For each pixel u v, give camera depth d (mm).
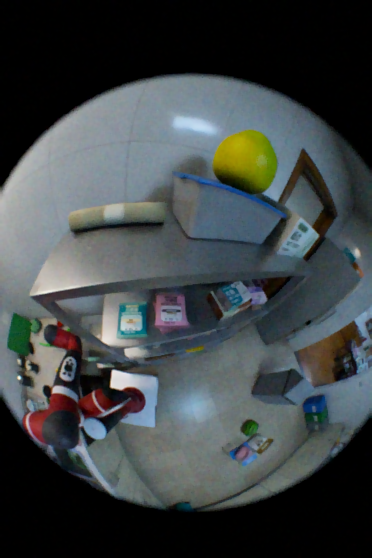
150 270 167
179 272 177
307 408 1010
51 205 187
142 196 344
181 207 366
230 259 230
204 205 443
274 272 258
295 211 1395
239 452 589
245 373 1516
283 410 1138
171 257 193
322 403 801
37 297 96
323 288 920
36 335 467
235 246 270
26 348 336
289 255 361
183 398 1191
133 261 170
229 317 583
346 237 758
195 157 269
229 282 730
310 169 257
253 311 641
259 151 110
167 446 736
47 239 267
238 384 1403
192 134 191
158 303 481
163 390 1205
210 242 251
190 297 601
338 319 1041
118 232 209
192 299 597
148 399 659
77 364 277
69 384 184
